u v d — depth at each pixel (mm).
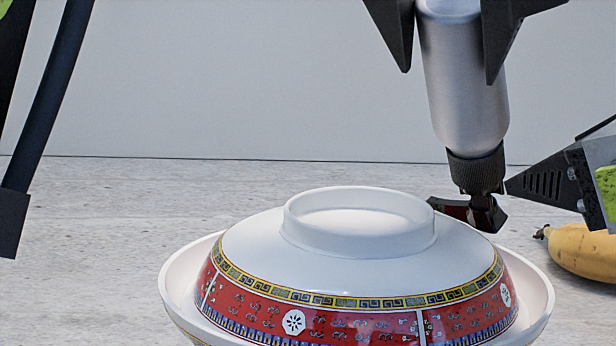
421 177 1177
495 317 739
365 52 1181
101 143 1195
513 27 721
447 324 719
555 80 1192
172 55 1177
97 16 1167
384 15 742
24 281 972
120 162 1188
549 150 1208
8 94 430
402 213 791
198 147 1198
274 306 720
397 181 1167
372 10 742
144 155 1199
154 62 1178
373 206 797
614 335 924
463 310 725
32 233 1047
